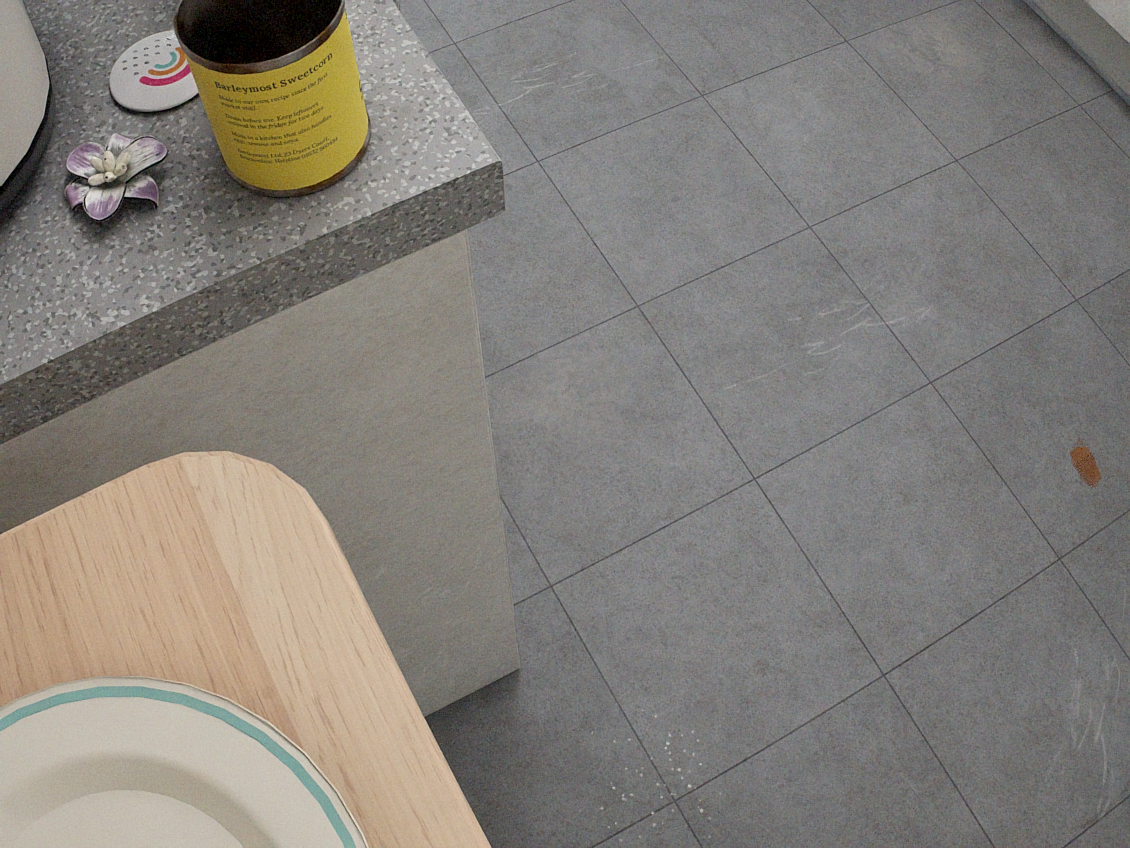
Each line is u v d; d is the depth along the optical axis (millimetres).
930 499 1397
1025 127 1713
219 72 410
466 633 1061
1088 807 1202
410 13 1816
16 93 444
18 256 465
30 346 442
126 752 359
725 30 1801
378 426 635
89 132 500
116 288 456
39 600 400
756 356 1496
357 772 374
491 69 1750
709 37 1792
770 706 1269
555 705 1269
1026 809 1204
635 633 1312
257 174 466
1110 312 1540
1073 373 1489
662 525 1379
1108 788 1212
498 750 1243
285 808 351
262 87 416
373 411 617
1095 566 1351
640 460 1421
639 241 1586
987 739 1246
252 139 445
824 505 1392
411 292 541
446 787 372
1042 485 1406
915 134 1697
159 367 483
